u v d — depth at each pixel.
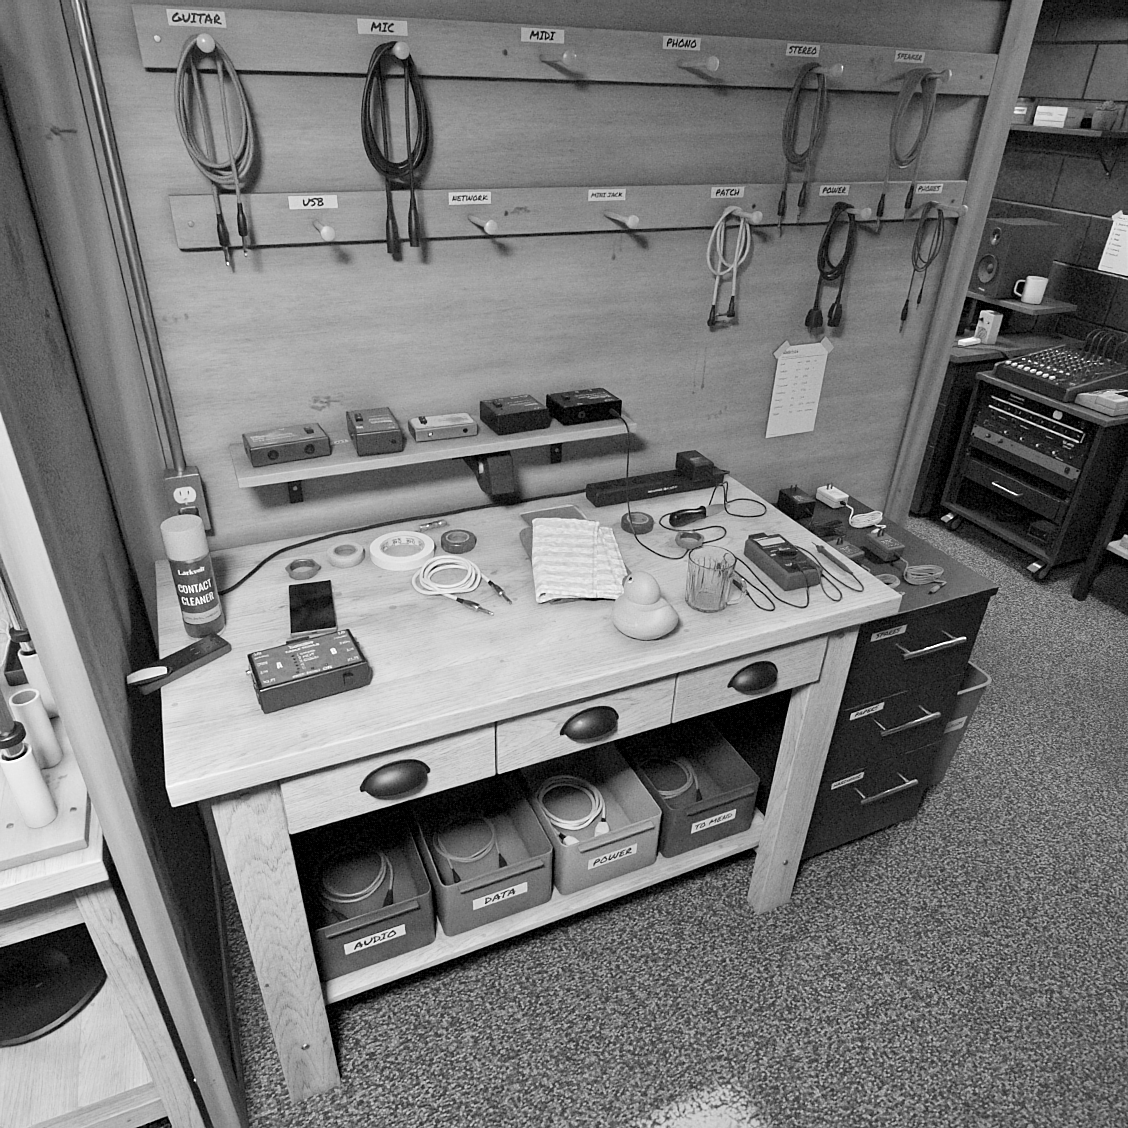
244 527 1.541
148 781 1.200
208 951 1.482
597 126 1.455
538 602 1.412
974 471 3.373
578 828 1.825
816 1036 1.649
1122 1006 1.719
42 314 1.096
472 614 1.375
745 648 1.356
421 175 1.376
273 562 1.500
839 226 1.763
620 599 1.340
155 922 1.083
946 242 1.904
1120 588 3.191
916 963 1.794
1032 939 1.852
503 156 1.415
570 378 1.672
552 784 1.934
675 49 1.425
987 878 1.994
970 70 1.685
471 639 1.314
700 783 1.961
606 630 1.347
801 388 1.929
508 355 1.594
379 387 1.519
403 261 1.430
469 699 1.188
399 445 1.433
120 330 1.296
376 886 1.674
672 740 2.086
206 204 1.250
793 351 1.867
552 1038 1.632
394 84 1.296
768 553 1.507
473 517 1.675
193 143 1.171
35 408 0.928
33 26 1.084
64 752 1.130
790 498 1.978
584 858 1.645
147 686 1.171
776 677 1.435
